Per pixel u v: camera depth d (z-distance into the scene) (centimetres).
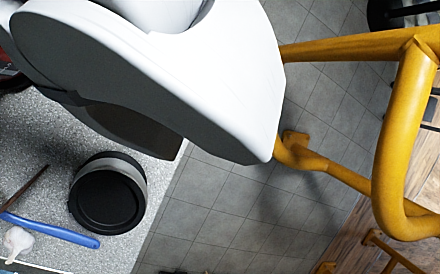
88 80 7.5
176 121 8.4
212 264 173.2
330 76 154.9
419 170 230.0
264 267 192.5
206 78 7.5
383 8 150.2
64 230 38.7
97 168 31.9
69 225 40.5
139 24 6.3
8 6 6.1
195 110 7.4
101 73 6.9
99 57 6.2
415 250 296.3
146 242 150.2
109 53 5.9
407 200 80.2
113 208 35.3
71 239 39.4
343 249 223.9
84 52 6.2
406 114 42.3
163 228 150.8
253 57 9.7
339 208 199.3
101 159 34.6
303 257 205.3
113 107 11.7
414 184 234.8
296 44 82.6
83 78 7.5
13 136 33.2
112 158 35.8
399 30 44.6
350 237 220.9
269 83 11.0
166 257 158.7
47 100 33.5
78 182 31.1
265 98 10.5
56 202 38.5
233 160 11.7
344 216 205.7
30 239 36.4
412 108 41.6
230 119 8.0
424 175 237.4
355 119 173.7
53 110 34.2
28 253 39.3
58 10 5.3
